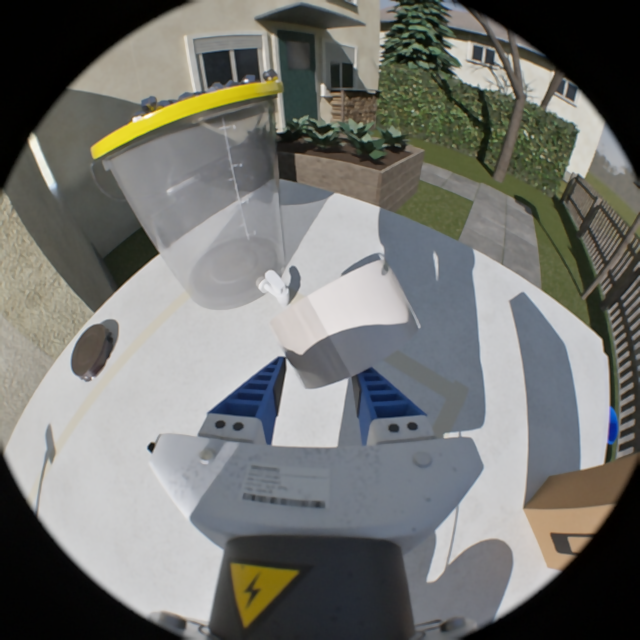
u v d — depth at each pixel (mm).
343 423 345
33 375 374
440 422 335
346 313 122
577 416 290
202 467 57
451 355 402
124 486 260
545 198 3182
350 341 122
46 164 836
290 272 529
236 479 55
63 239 632
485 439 308
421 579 188
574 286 1695
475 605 129
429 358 401
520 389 349
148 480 276
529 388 347
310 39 2209
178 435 68
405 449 66
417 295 483
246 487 53
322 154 2054
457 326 437
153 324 459
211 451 62
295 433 338
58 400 333
